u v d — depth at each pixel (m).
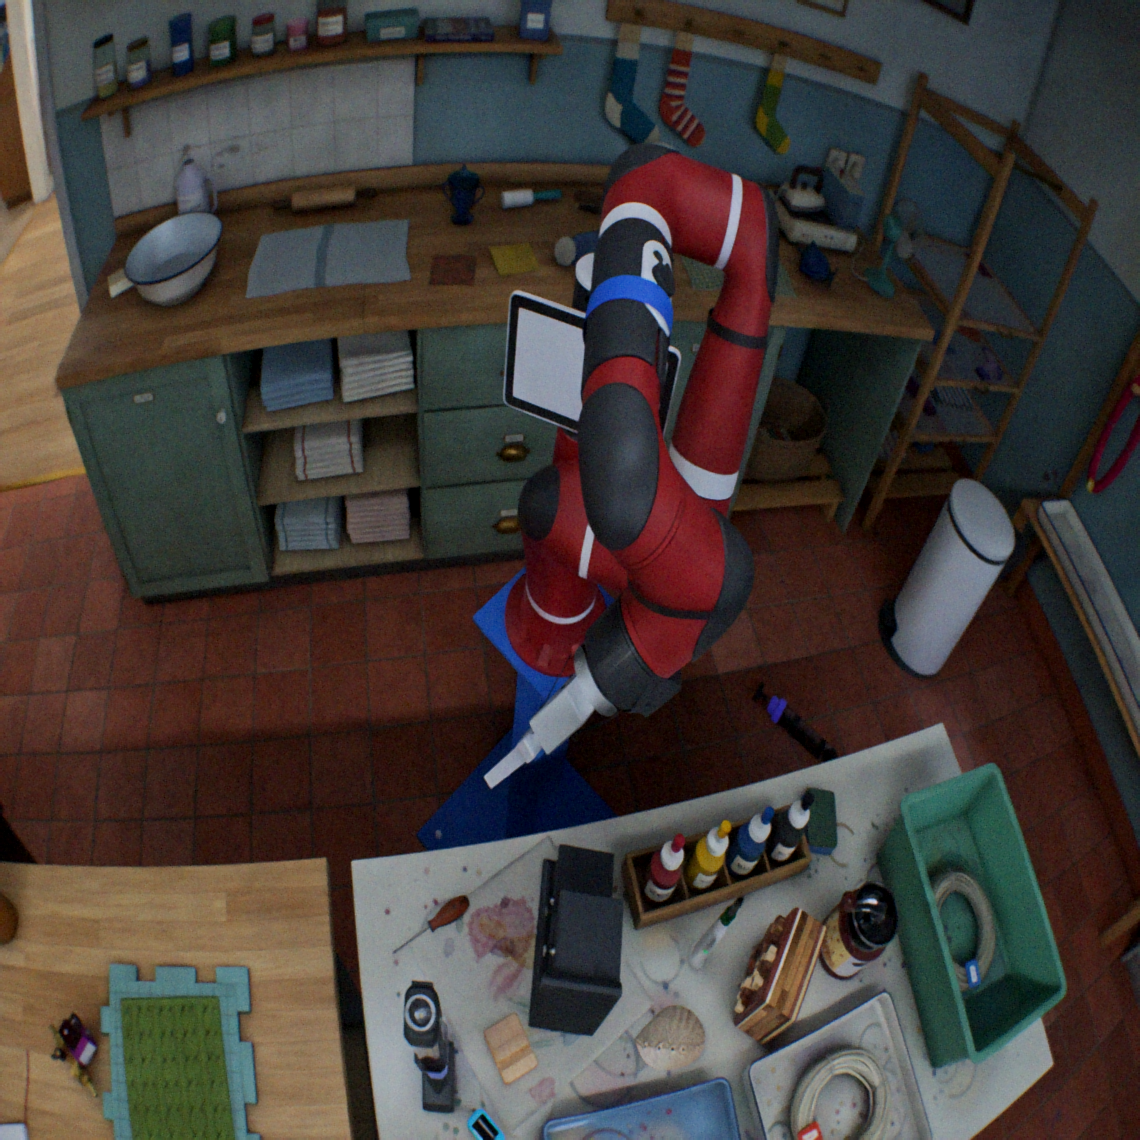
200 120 1.734
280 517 2.168
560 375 0.990
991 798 1.168
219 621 2.195
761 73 2.152
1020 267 2.628
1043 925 0.994
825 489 2.849
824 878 1.174
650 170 0.771
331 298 1.734
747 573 0.640
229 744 1.971
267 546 2.149
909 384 2.770
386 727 2.114
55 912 0.852
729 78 2.148
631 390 0.592
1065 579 2.227
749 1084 0.939
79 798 1.733
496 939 1.043
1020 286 2.649
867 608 2.693
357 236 1.914
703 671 2.413
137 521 1.873
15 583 2.070
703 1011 1.023
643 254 0.685
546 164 2.208
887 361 2.471
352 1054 1.392
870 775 1.304
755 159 2.382
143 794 1.809
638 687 0.682
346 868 1.849
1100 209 2.076
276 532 2.289
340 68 1.805
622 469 0.569
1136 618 2.137
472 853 1.116
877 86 2.237
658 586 0.616
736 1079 0.965
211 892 0.963
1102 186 2.036
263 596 2.285
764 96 2.147
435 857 1.101
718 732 2.290
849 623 2.635
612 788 2.128
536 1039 0.966
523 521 1.071
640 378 0.604
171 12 1.475
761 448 2.681
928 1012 1.004
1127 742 2.180
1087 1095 1.618
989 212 1.949
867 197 2.573
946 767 1.336
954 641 2.411
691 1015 1.004
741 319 0.848
